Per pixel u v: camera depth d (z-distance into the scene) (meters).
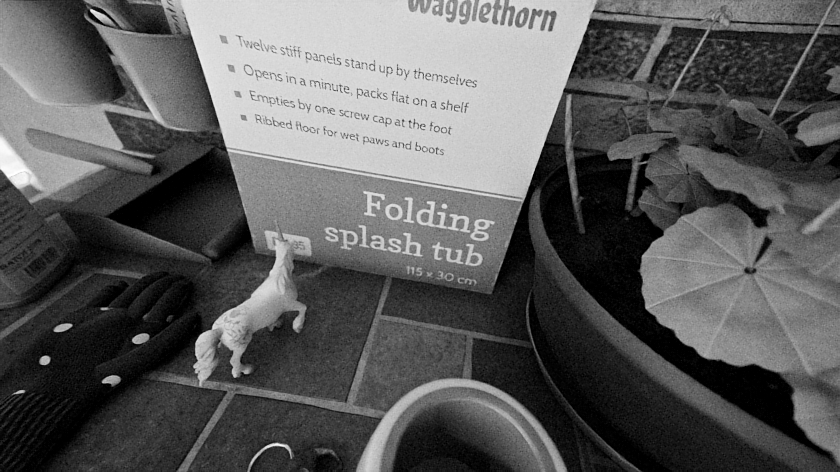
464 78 0.315
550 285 0.306
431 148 0.359
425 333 0.421
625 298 0.296
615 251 0.340
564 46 0.291
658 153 0.319
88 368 0.337
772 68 0.444
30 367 0.334
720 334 0.204
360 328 0.416
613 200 0.417
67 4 0.410
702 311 0.207
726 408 0.198
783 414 0.238
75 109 0.847
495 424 0.229
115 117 0.605
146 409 0.331
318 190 0.411
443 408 0.227
